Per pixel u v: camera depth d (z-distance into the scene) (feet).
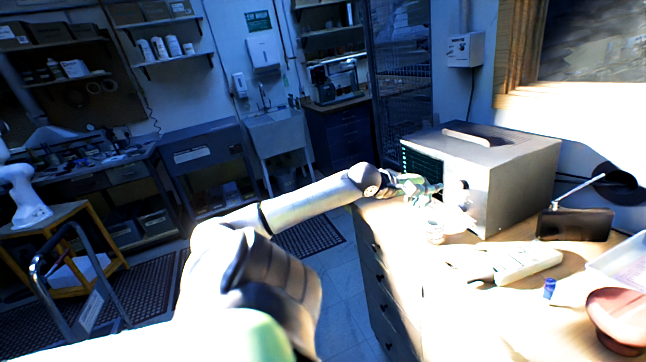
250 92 10.406
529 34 2.700
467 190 2.474
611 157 2.284
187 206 8.898
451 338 2.441
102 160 8.037
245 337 0.419
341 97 10.151
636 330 1.404
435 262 2.397
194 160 8.468
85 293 6.970
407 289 2.980
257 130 9.041
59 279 7.054
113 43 8.491
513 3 2.555
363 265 4.159
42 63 8.090
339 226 8.320
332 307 5.814
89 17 8.177
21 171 6.195
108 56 8.520
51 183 7.464
